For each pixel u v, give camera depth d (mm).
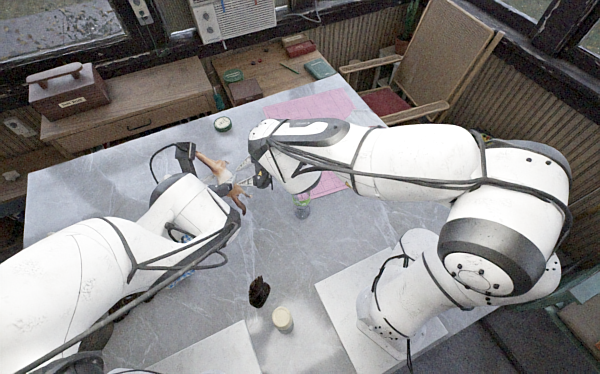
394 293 555
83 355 265
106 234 339
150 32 1642
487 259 286
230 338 871
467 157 327
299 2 1873
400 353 833
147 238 387
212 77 2018
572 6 1401
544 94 1660
